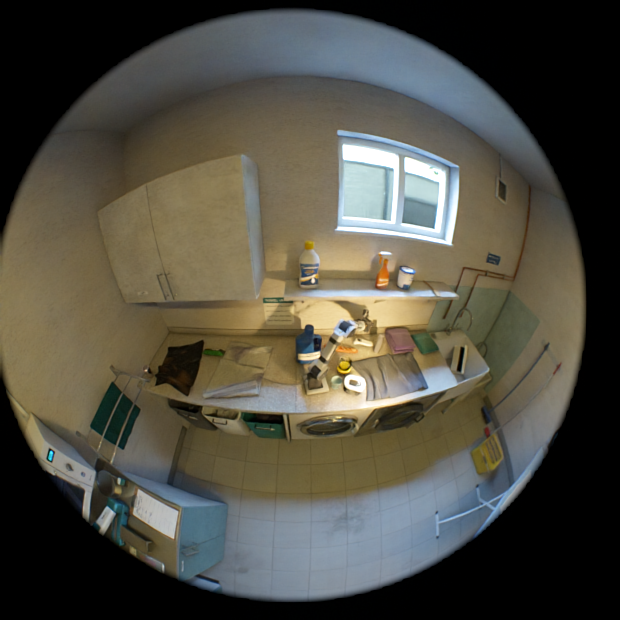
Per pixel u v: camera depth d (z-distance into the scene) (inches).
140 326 43.85
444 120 17.45
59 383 12.75
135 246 28.65
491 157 17.63
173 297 33.99
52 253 12.55
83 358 21.51
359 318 53.18
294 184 33.98
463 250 38.08
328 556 15.94
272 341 55.04
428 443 46.62
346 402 37.39
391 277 45.26
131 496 12.28
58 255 14.37
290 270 45.47
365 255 42.39
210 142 27.49
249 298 35.35
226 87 18.63
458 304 48.68
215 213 26.31
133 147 23.71
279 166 31.71
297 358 46.88
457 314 48.33
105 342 29.45
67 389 14.56
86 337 23.36
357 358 47.98
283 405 37.81
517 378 31.80
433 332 56.07
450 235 37.14
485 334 57.86
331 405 37.15
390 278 45.44
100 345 27.61
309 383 39.62
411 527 17.88
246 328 56.46
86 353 22.70
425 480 33.49
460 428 45.86
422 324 53.76
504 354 43.93
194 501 24.11
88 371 22.26
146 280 33.26
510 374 37.18
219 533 20.15
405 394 36.50
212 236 28.53
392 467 43.11
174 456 44.83
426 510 21.77
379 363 45.09
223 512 28.10
